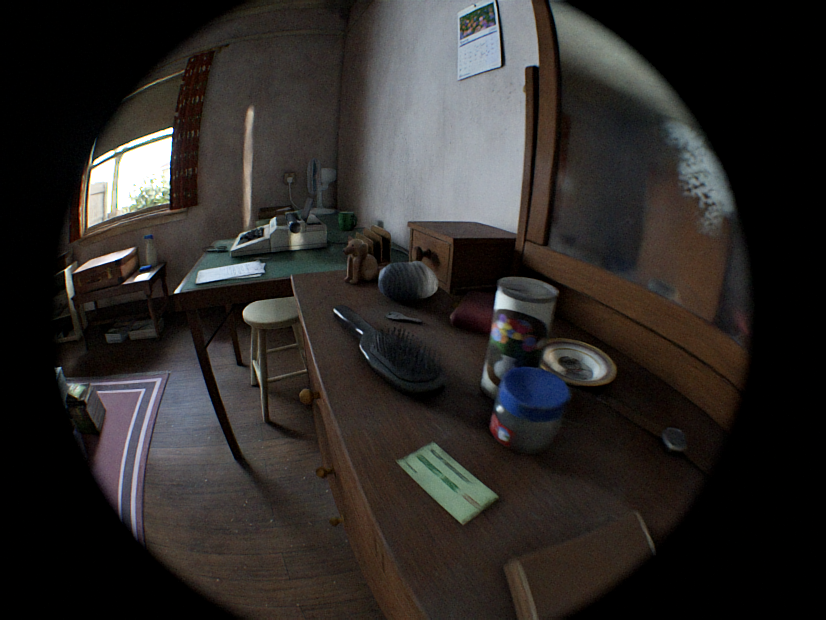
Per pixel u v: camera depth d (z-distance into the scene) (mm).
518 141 636
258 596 530
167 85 1458
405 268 531
